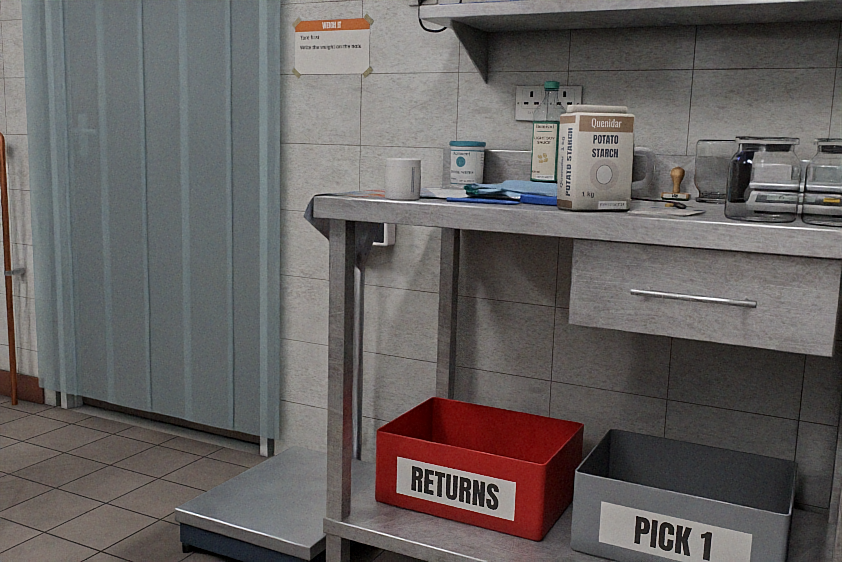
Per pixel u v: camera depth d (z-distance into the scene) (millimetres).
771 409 1947
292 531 1923
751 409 1967
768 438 1958
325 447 2547
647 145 1997
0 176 2952
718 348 1983
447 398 2242
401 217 1588
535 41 2088
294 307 2532
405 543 1710
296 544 1866
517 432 2025
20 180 3012
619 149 1453
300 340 2537
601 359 2117
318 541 1882
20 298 3095
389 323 2387
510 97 2136
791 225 1305
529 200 1610
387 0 2258
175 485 2420
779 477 1763
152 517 2213
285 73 2437
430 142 2255
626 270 1448
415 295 2337
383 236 2243
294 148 2457
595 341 2118
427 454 1804
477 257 2236
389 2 2256
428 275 2310
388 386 2416
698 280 1396
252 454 2675
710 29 1900
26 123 2960
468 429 2085
